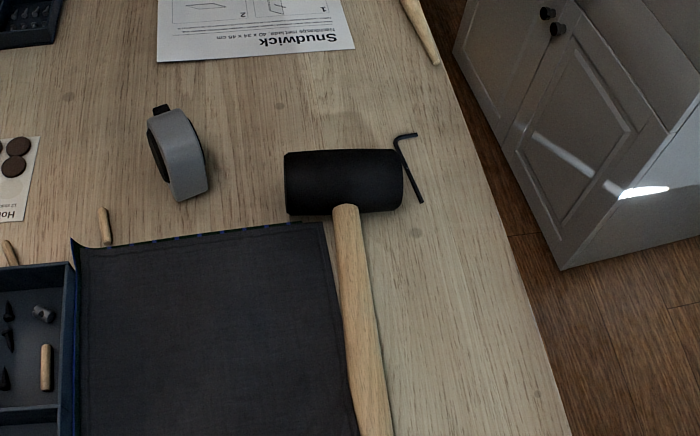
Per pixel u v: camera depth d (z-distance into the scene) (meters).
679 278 1.393
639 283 1.372
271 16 0.641
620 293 1.351
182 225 0.483
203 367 0.412
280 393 0.413
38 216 0.471
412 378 0.433
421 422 0.415
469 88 1.677
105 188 0.495
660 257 1.423
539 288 1.336
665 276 1.392
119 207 0.486
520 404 0.429
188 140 0.448
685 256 1.433
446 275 0.485
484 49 1.547
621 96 1.048
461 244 0.503
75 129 0.527
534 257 1.381
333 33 0.635
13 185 0.484
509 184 1.496
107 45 0.593
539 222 1.425
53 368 0.400
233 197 0.504
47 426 0.376
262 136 0.545
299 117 0.563
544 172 1.365
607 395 1.204
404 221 0.510
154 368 0.412
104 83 0.562
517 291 0.483
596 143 1.150
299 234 0.488
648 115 0.985
